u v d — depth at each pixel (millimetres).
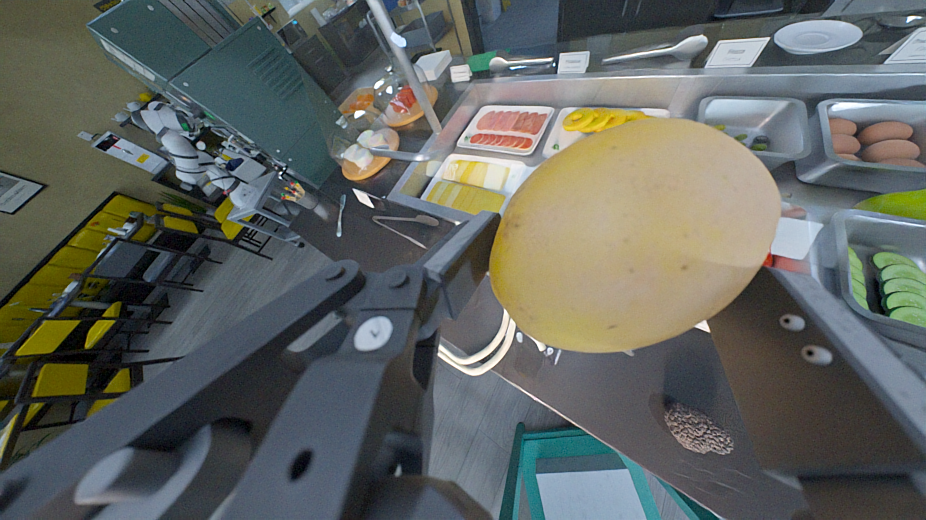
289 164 743
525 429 905
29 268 2110
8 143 1833
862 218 249
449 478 908
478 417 982
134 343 2446
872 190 293
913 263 246
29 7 1717
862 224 254
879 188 286
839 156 300
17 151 1882
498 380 1028
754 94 385
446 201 571
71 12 1888
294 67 662
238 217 1510
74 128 2109
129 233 2135
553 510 609
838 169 292
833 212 305
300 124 731
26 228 2036
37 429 1736
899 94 297
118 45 397
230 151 2071
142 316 2706
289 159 737
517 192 58
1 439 1038
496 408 976
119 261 1831
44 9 1776
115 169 2419
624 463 627
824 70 322
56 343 1708
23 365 2193
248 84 586
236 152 1959
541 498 630
